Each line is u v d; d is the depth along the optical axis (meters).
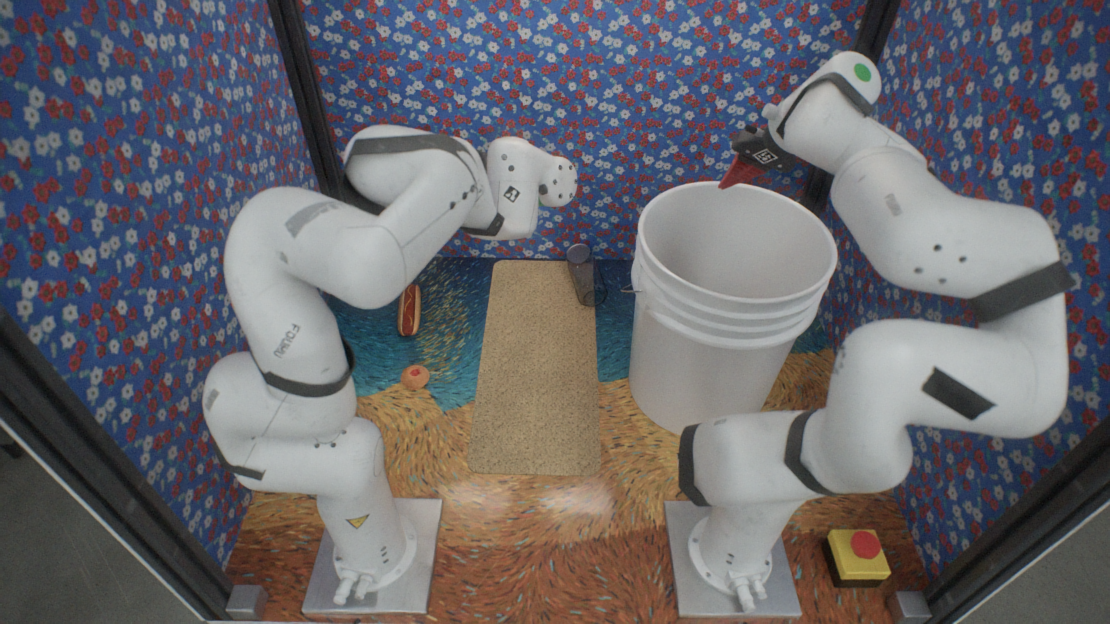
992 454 0.813
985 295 0.511
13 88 0.551
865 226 0.545
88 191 0.646
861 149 0.712
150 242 0.751
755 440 0.622
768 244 1.096
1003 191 0.801
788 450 0.610
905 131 1.027
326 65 1.162
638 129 1.252
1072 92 0.693
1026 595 1.642
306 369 0.612
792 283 1.073
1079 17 0.684
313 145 1.234
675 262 1.162
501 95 1.203
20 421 0.548
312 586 0.908
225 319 0.930
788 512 0.769
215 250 0.899
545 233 1.434
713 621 0.896
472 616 0.895
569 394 1.186
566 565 0.952
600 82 1.184
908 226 0.498
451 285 1.410
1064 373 0.469
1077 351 0.683
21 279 0.564
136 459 0.730
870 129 0.712
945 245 0.490
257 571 0.935
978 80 0.850
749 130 0.874
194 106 0.839
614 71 1.169
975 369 0.465
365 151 0.604
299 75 1.144
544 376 1.217
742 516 0.801
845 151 0.714
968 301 0.536
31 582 1.620
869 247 0.536
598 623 0.891
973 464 0.850
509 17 1.101
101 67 0.661
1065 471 0.649
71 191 0.623
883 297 1.090
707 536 0.905
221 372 0.657
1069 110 0.697
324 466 0.716
